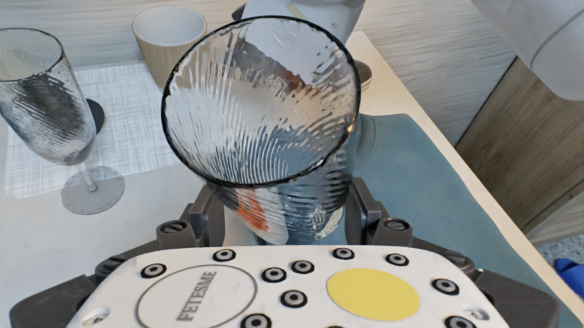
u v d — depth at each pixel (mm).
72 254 458
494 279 124
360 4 327
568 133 977
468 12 881
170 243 131
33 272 443
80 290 121
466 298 92
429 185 517
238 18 412
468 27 919
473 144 1267
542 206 1084
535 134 1056
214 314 83
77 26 619
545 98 1010
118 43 661
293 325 79
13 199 496
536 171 1077
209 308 85
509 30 191
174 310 85
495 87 1156
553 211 1061
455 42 943
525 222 1147
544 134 1033
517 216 1168
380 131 577
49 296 119
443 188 514
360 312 83
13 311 114
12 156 534
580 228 1330
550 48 175
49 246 462
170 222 146
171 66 566
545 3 167
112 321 84
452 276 100
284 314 82
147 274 100
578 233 1357
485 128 1208
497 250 461
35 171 522
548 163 1040
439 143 618
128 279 100
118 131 577
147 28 594
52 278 440
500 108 1141
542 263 503
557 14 166
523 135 1090
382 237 133
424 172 531
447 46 945
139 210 500
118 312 87
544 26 172
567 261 1375
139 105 613
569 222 1216
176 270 102
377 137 569
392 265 103
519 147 1109
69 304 115
